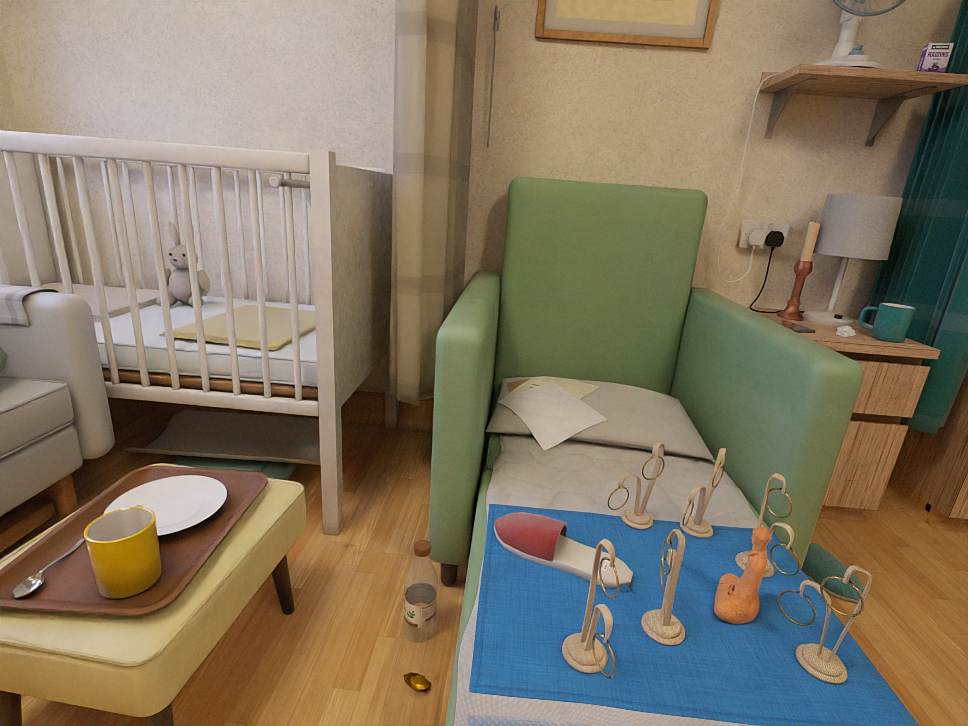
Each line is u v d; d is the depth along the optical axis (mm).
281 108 1634
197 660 699
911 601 1222
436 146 1224
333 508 1267
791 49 1498
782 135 1570
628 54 1528
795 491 987
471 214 1700
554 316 1619
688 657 687
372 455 1698
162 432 1743
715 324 1383
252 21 1561
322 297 1099
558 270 1573
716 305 1409
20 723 751
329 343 1131
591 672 650
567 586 797
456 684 632
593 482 1099
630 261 1552
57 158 1660
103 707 635
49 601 670
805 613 778
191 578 710
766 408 1072
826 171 1594
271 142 1668
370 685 915
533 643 690
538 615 737
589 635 656
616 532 938
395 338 1354
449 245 1413
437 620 1065
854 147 1569
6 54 1633
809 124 1556
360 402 1939
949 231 1409
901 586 1271
